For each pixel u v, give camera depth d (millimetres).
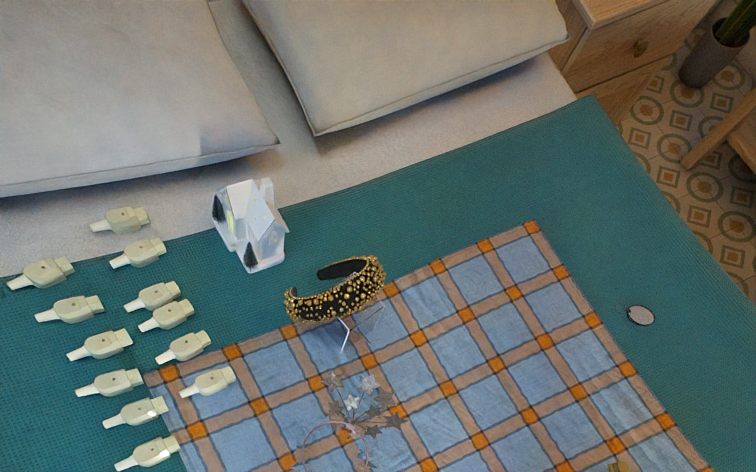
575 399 983
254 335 915
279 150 1061
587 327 1041
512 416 949
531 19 1128
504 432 936
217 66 945
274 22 1033
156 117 885
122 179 934
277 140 985
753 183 2112
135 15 915
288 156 1061
